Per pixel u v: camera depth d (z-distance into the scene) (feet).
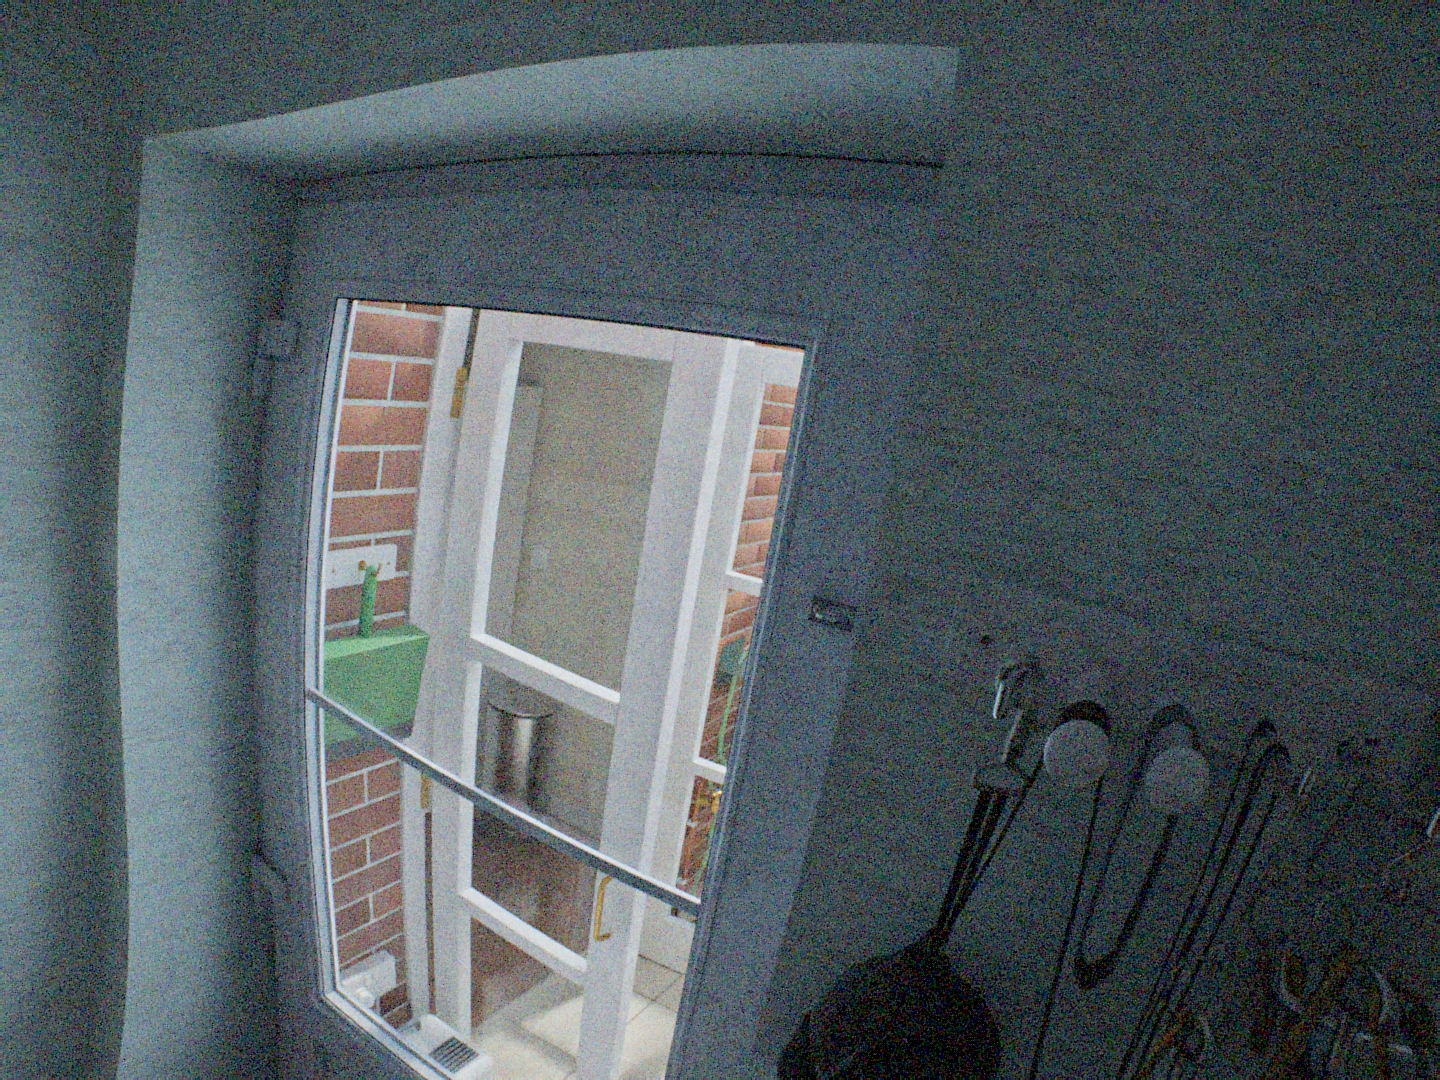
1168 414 1.107
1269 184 0.996
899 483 1.305
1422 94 0.912
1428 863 0.927
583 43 1.514
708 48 1.398
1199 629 1.106
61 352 2.579
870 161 1.978
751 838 2.229
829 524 2.063
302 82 1.975
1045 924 1.233
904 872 1.343
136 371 2.627
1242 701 1.037
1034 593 1.179
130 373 2.607
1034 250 1.175
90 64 2.480
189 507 2.986
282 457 3.104
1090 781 0.882
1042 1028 0.948
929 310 1.259
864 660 1.352
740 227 2.107
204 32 2.210
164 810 3.075
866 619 1.346
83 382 2.667
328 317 2.953
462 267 2.558
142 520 2.787
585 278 2.337
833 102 1.604
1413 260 0.925
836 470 2.044
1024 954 1.251
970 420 1.246
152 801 3.016
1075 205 1.137
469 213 2.535
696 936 2.373
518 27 1.591
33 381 2.526
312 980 3.506
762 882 2.225
